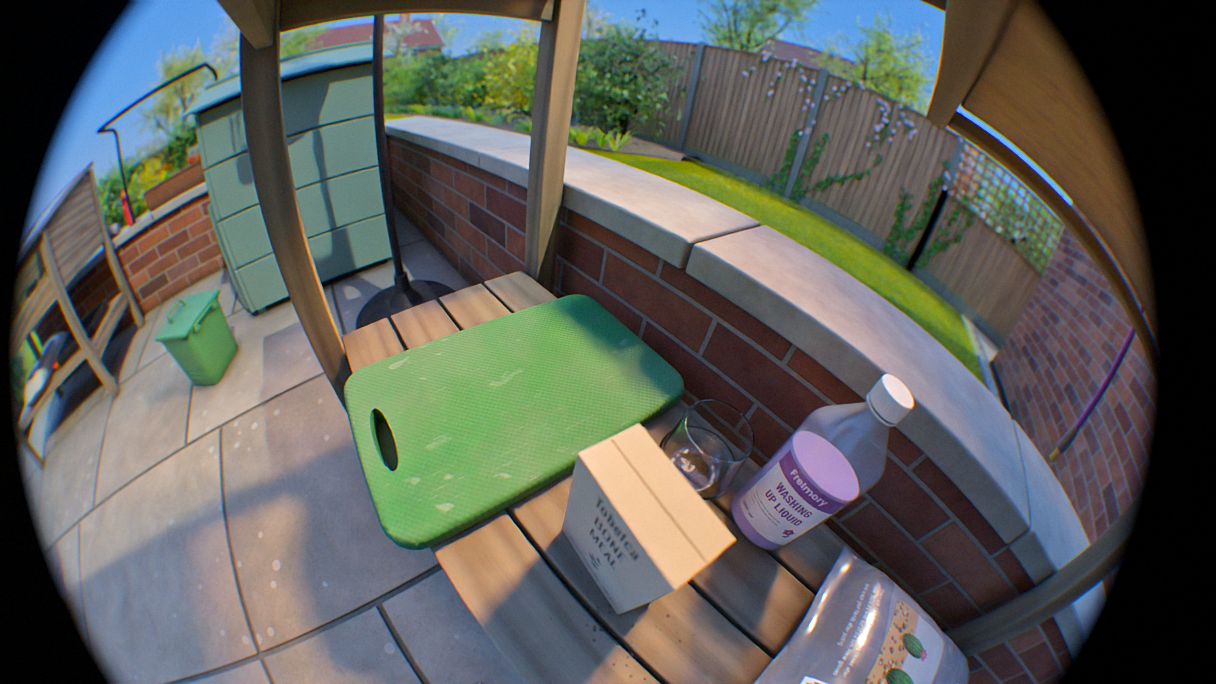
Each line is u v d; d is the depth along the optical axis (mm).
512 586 261
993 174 1423
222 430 550
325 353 410
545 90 408
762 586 273
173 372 602
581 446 350
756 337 413
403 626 398
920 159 2129
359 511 525
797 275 397
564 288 704
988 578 169
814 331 325
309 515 488
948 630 214
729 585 276
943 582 238
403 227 1405
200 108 332
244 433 562
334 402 689
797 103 2959
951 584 225
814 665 165
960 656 101
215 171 496
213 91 386
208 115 378
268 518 452
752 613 253
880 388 180
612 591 240
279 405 645
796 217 2984
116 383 453
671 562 161
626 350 469
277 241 282
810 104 2845
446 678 351
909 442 278
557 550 293
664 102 4322
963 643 147
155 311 770
